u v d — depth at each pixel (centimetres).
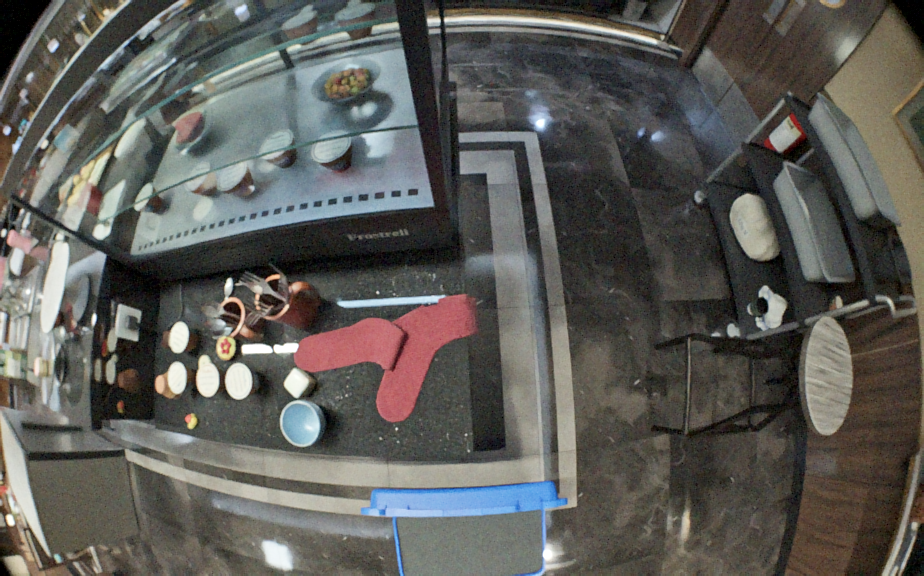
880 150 44.9
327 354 64.5
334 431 61.7
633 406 126.1
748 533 109.1
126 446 117.2
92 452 86.9
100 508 78.1
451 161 74.5
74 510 55.9
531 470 121.3
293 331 66.0
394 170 54.2
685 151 154.9
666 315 134.1
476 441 123.9
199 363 62.8
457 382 63.9
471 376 129.2
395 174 54.0
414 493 80.0
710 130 160.6
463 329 65.3
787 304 119.8
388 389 63.3
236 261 62.9
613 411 125.8
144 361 60.4
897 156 35.1
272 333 65.9
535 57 170.2
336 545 113.4
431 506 77.8
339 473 120.6
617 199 146.1
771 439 120.0
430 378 64.1
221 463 119.4
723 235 125.4
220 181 48.4
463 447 61.3
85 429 110.4
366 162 54.7
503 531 102.7
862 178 44.5
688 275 138.2
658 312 134.4
